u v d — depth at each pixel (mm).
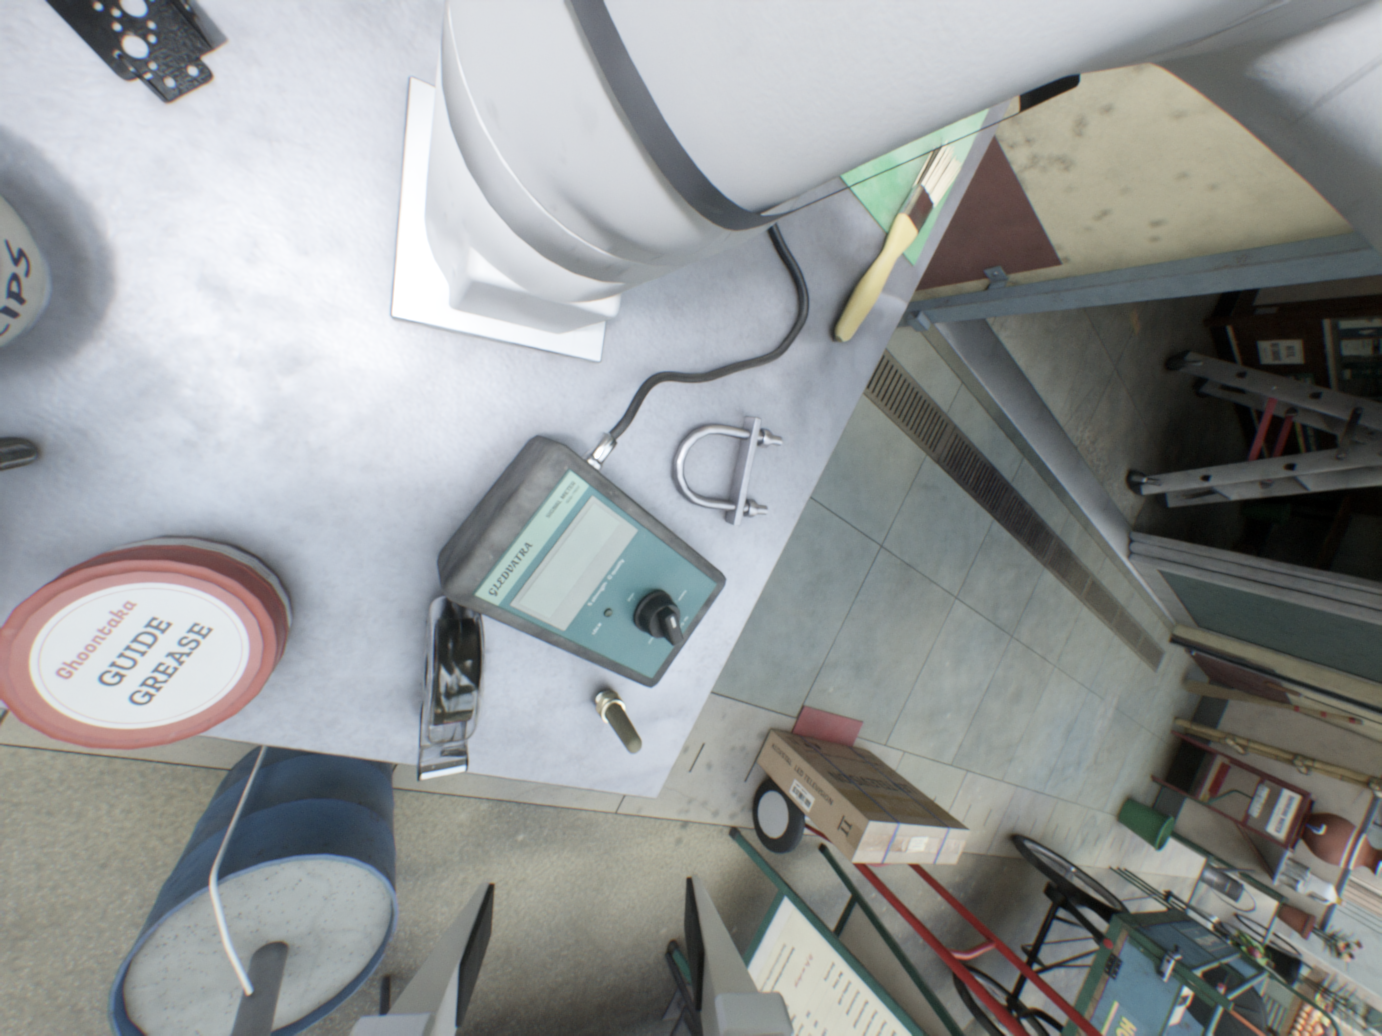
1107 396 2280
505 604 260
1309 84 66
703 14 51
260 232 230
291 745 277
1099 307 2093
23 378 204
